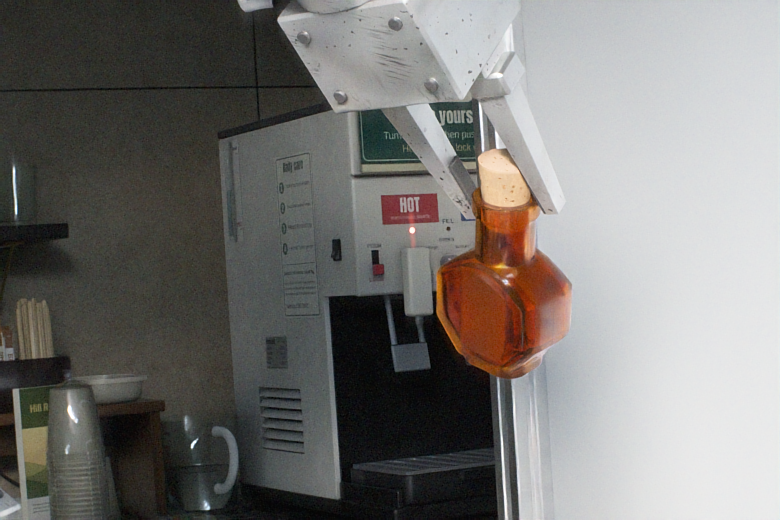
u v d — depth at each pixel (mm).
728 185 1400
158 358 2756
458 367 2403
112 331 2720
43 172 2672
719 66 1400
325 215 2287
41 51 2674
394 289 2242
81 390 2065
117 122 2734
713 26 1403
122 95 2739
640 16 1486
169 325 2767
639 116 1497
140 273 2746
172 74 2782
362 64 716
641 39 1487
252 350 2517
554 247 1620
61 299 2680
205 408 2793
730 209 1400
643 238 1502
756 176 1369
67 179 2691
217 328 2808
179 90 2787
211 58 2816
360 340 2330
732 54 1385
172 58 2782
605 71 1535
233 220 2551
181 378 2775
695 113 1431
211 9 2818
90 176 2709
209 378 2798
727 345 1412
